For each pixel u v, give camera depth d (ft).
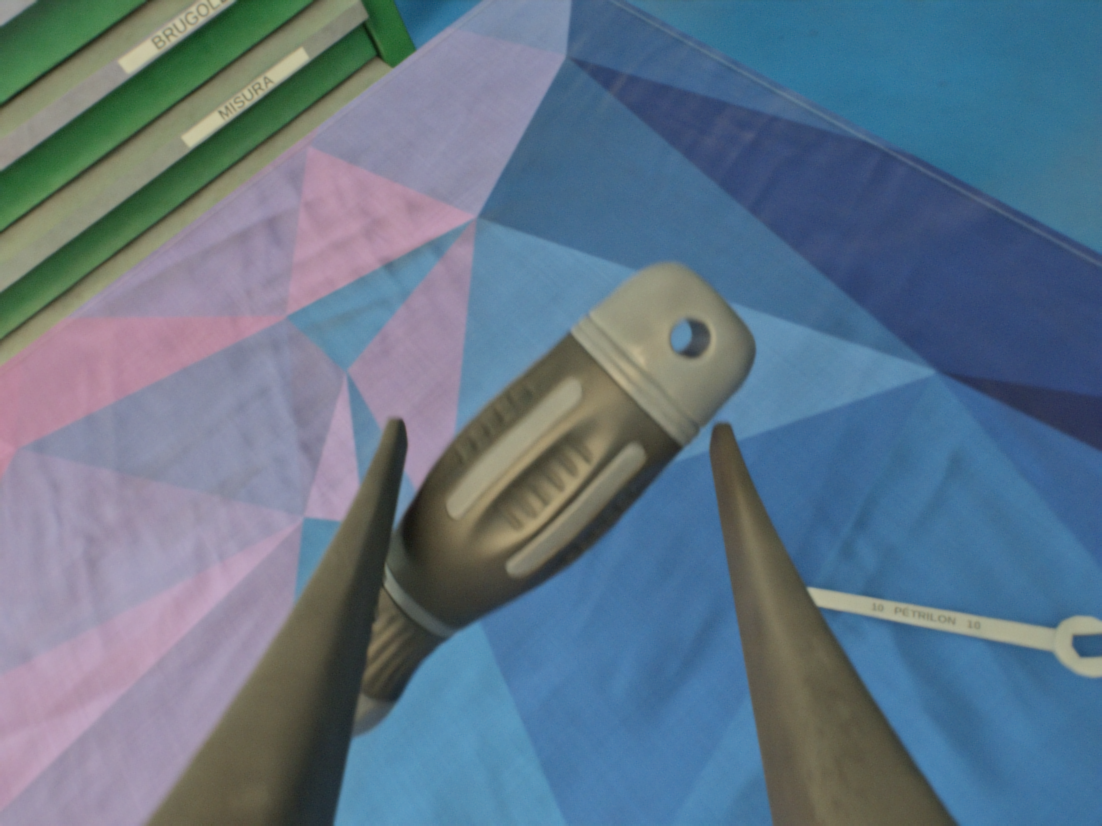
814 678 0.385
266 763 0.349
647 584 1.393
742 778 1.222
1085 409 1.347
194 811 0.331
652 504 1.458
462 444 0.530
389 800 1.334
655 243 1.727
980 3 5.057
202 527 1.679
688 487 1.456
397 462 0.539
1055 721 1.158
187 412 1.835
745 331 0.503
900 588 1.290
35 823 1.470
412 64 2.215
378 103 2.174
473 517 0.501
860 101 4.936
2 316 2.474
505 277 1.787
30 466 1.877
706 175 1.779
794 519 1.382
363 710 0.535
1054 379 1.383
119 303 2.061
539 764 1.302
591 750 1.292
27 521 1.803
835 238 1.621
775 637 0.411
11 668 1.636
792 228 1.658
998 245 1.525
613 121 1.926
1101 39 4.703
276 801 0.340
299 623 0.411
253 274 1.990
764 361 1.534
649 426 0.495
